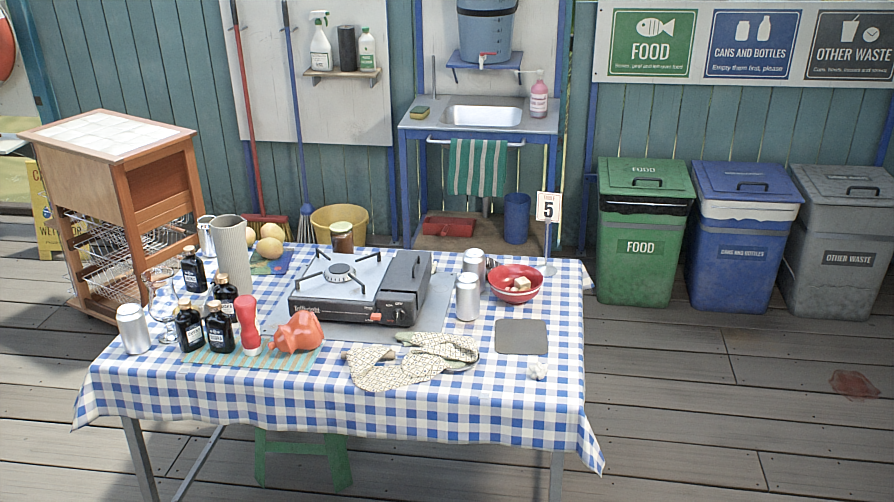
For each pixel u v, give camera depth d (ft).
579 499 8.071
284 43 11.935
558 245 13.141
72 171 9.711
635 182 10.531
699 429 9.012
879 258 10.415
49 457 8.759
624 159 11.441
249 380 6.016
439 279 7.341
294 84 12.011
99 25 12.540
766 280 10.841
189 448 8.854
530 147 12.407
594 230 12.937
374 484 8.300
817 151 11.746
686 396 9.546
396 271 6.844
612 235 10.843
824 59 10.858
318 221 12.707
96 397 6.312
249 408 6.127
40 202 12.713
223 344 6.246
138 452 6.701
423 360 6.056
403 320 6.526
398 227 13.484
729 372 9.966
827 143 11.666
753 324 10.953
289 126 12.592
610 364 10.151
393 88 12.285
